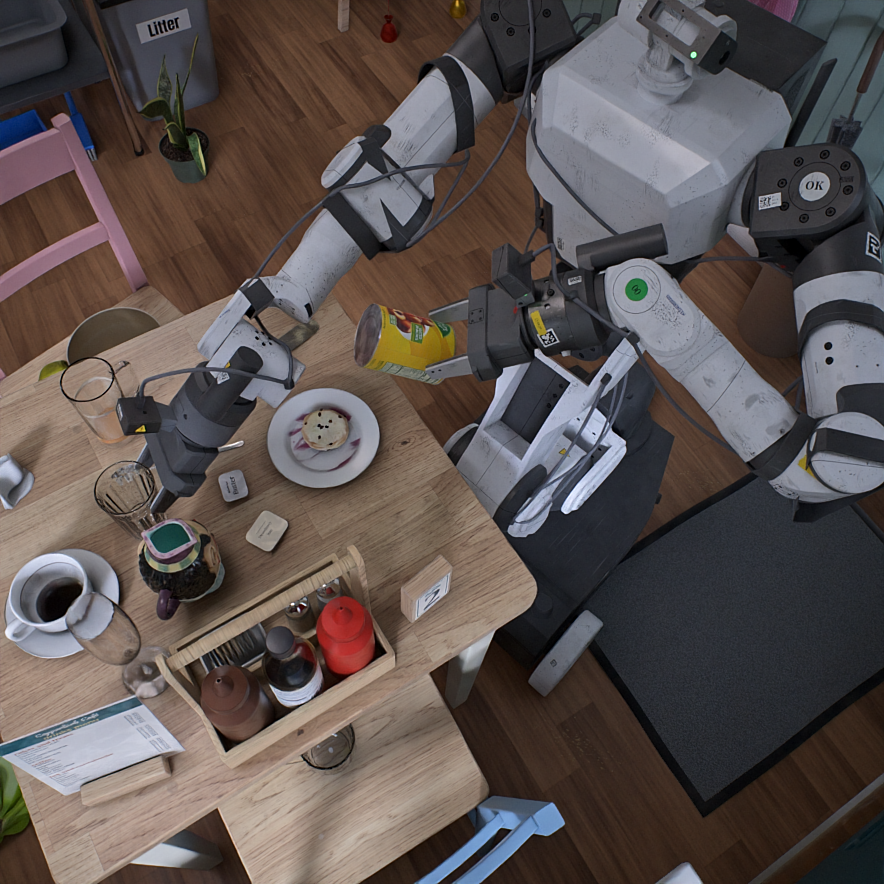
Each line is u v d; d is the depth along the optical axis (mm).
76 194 2509
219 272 2375
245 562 1161
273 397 999
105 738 909
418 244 2451
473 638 1118
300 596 912
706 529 2015
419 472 1240
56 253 1604
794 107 1046
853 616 1916
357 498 1216
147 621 1115
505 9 984
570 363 2255
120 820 992
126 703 861
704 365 851
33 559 1079
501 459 1366
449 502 1217
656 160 906
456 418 2157
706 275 2427
